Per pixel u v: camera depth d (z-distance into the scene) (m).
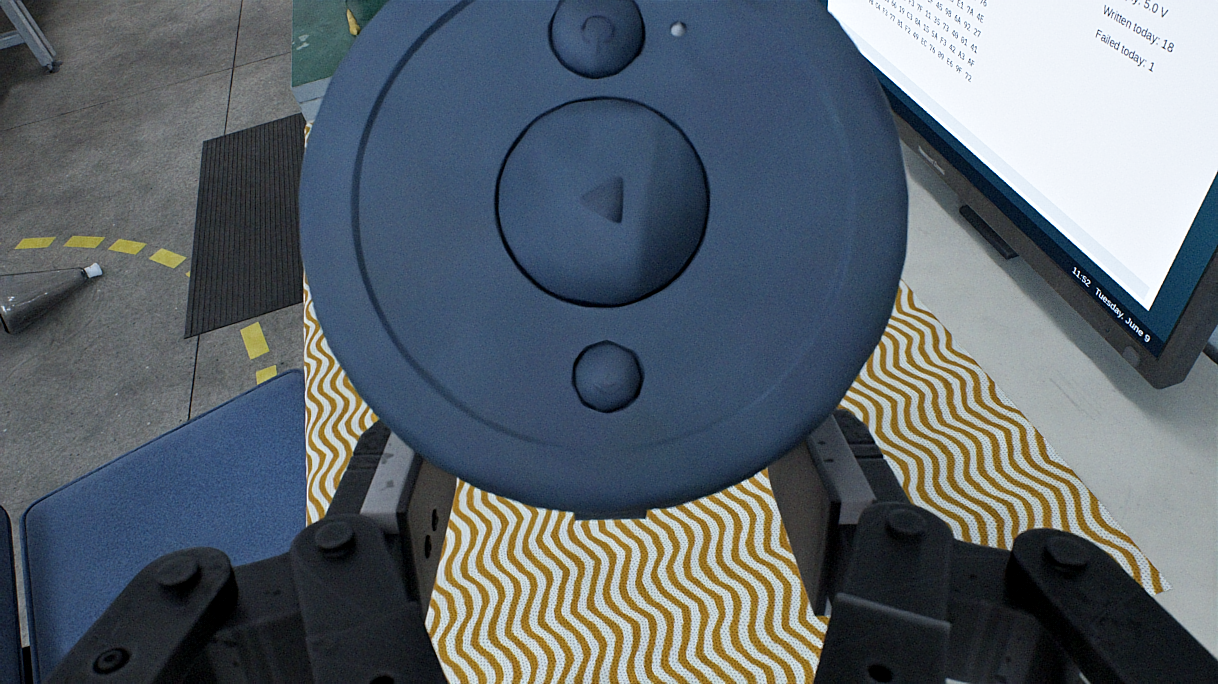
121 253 2.316
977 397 0.649
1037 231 0.579
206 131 2.744
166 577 0.098
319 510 0.667
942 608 0.093
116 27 3.539
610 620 0.568
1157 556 0.541
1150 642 0.088
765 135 0.092
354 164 0.092
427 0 0.093
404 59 0.093
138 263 2.269
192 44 3.276
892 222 0.091
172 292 2.152
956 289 0.733
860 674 0.079
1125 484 0.580
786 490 0.139
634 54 0.093
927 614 0.093
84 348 2.047
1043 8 0.508
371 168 0.093
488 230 0.092
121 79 3.149
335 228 0.091
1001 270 0.741
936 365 0.677
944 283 0.740
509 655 0.562
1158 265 0.478
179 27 3.424
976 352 0.681
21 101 3.155
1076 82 0.500
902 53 0.683
